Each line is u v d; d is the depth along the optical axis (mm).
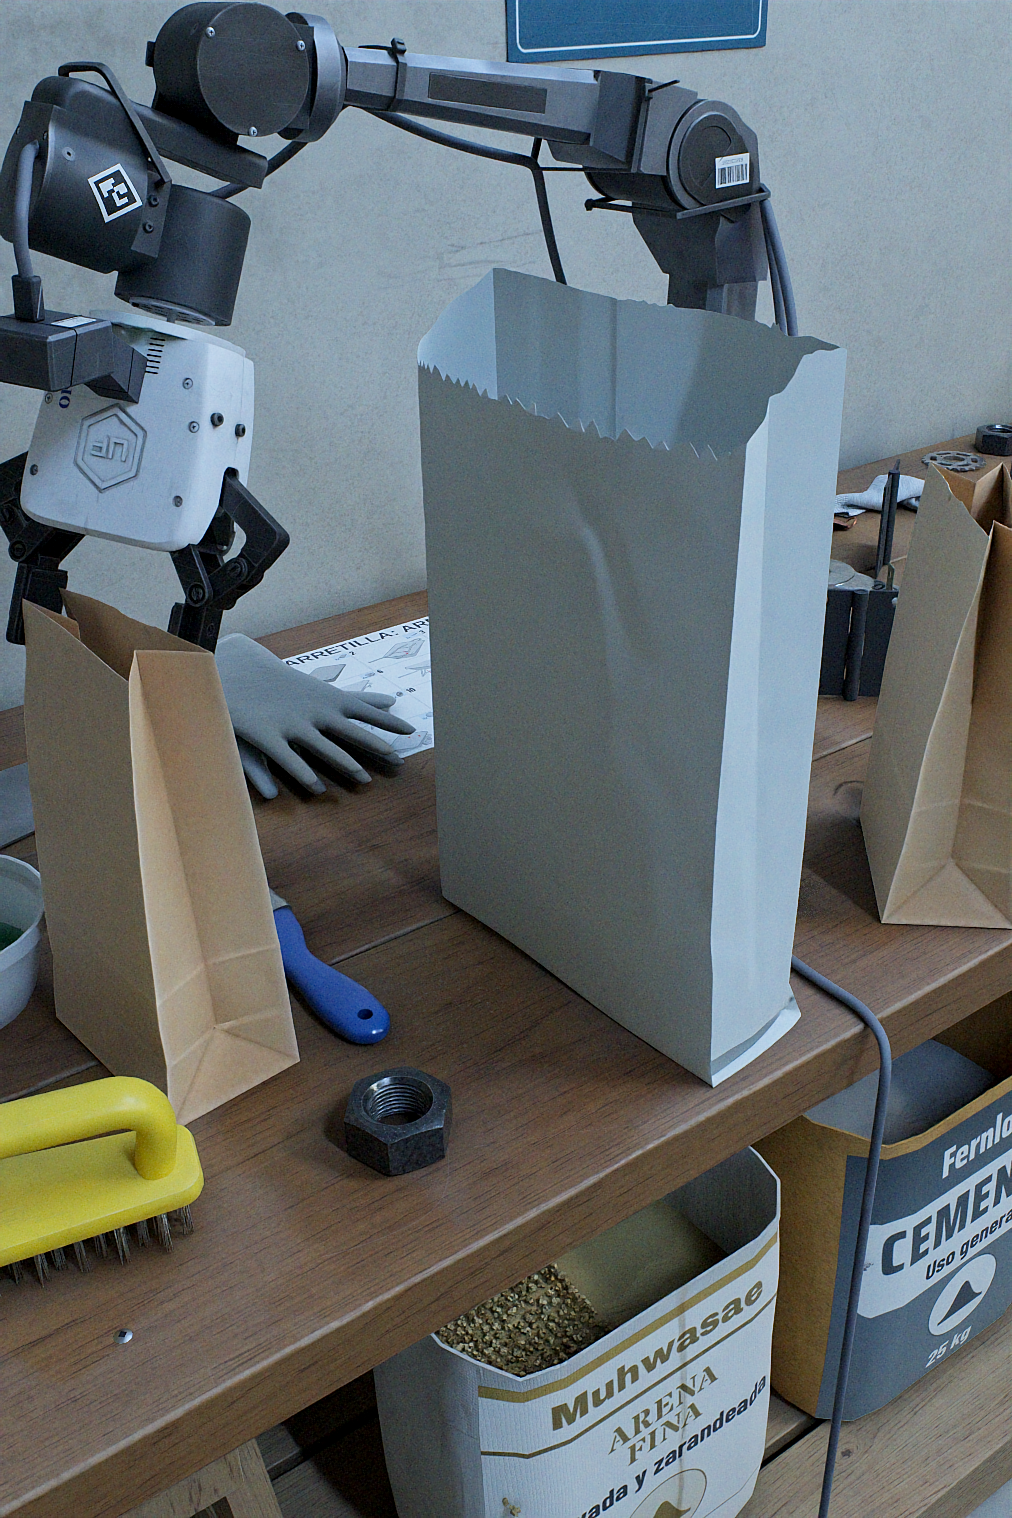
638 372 706
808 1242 1203
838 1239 1179
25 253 589
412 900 895
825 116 1423
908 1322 1244
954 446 1687
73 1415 580
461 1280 655
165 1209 638
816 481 628
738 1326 1073
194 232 654
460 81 705
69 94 608
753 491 602
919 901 856
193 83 631
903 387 1652
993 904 851
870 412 1635
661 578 637
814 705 685
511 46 1192
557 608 699
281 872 927
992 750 811
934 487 831
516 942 847
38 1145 613
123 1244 642
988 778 819
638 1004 764
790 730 685
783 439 613
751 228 827
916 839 833
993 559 774
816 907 877
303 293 1173
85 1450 566
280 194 1128
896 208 1531
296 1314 621
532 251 1286
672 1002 741
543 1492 1006
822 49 1387
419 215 1206
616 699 688
